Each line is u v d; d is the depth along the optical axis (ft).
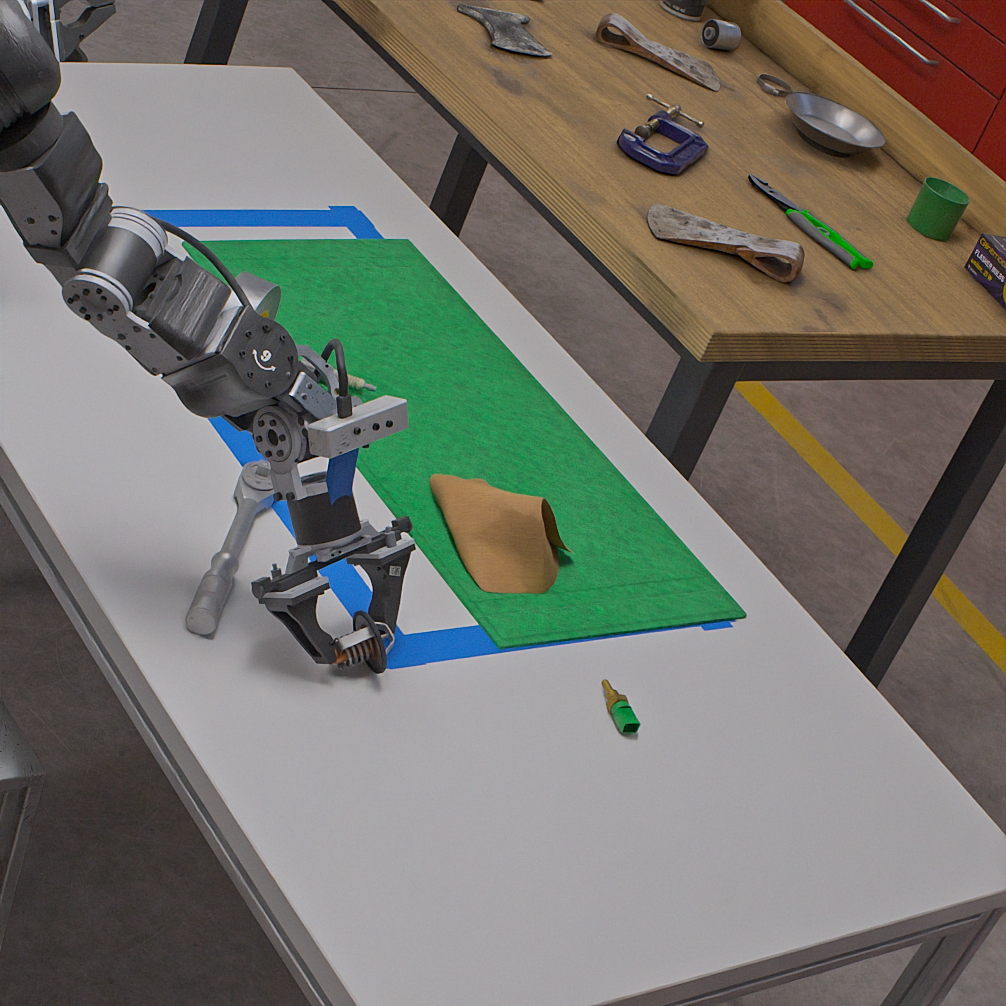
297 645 6.018
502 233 14.006
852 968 9.720
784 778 6.380
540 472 7.134
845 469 13.236
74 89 8.144
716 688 6.596
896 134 9.506
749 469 12.781
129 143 7.940
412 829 5.627
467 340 7.634
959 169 9.251
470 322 7.744
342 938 5.243
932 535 9.479
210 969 8.324
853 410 13.898
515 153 8.175
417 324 7.596
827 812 6.334
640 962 5.564
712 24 9.772
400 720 5.937
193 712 5.653
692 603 6.872
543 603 6.575
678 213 8.092
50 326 6.785
